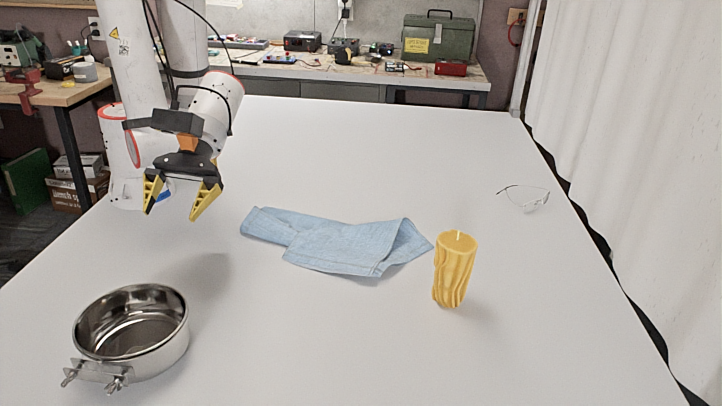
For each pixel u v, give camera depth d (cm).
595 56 116.6
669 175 78.9
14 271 210.0
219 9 231.7
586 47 121.4
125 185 107.1
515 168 136.6
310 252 94.8
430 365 72.8
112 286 85.3
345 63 199.8
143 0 92.3
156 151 87.6
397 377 70.6
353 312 82.3
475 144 151.1
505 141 154.4
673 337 76.2
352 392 67.9
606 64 106.4
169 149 89.0
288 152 139.7
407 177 128.6
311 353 73.9
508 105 237.0
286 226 100.0
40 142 278.1
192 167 78.3
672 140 79.0
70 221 251.5
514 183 128.2
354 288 87.9
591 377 71.8
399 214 111.6
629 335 79.9
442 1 220.9
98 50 248.0
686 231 75.3
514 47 228.6
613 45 103.8
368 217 109.9
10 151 283.0
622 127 98.8
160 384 67.6
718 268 65.5
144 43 85.4
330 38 219.2
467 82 185.8
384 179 127.0
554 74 144.3
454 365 73.0
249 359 72.4
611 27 110.0
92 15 239.4
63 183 249.0
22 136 277.2
